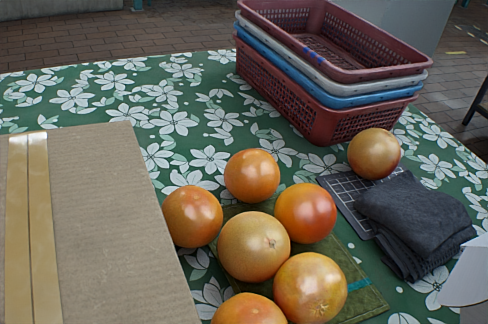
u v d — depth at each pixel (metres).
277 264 0.563
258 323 0.468
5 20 3.409
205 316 0.578
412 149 0.935
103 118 0.938
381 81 0.810
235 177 0.706
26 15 3.450
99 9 3.657
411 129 1.004
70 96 1.001
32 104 0.964
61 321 0.326
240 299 0.502
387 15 2.733
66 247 0.385
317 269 0.525
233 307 0.492
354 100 0.810
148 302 0.347
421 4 2.870
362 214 0.740
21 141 0.502
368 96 0.820
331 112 0.820
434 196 0.715
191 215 0.607
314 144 0.913
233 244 0.571
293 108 0.941
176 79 1.101
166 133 0.909
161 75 1.113
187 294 0.356
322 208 0.624
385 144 0.759
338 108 0.827
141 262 0.379
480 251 0.399
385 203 0.707
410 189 0.764
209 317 0.577
